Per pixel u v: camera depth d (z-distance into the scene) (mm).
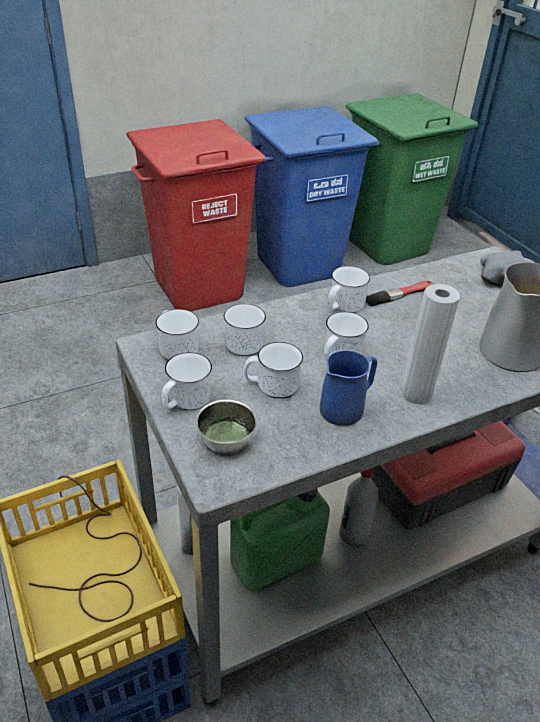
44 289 2983
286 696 1637
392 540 1793
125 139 2865
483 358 1437
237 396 1314
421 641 1760
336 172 2742
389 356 1431
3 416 2352
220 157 2505
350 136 2722
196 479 1146
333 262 3076
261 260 3232
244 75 2928
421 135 2793
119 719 1483
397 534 1809
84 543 1557
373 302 1568
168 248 2679
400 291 1602
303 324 1510
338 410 1235
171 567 1704
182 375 1320
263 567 1599
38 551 1536
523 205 3203
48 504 1522
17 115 2610
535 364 1400
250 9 2766
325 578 1696
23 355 2618
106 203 2999
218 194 2558
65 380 2513
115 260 3198
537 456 2285
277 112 2913
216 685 1533
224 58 2842
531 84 2979
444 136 2879
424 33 3202
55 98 2635
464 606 1844
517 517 1869
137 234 3166
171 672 1481
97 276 3082
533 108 3003
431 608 1835
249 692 1641
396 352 1442
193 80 2841
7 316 2815
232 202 2608
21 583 1471
